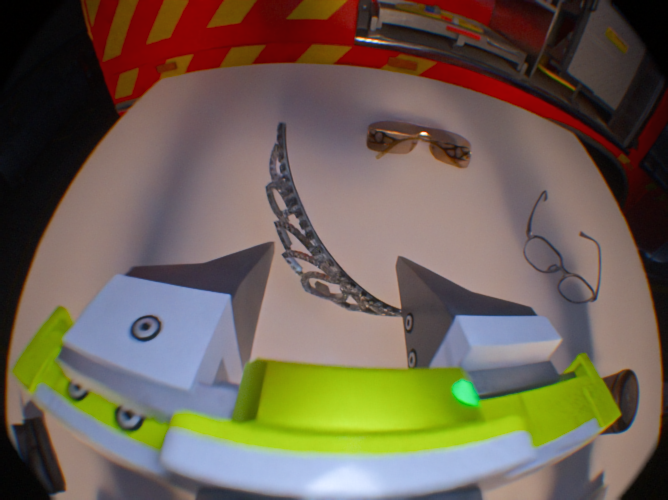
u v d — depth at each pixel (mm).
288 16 541
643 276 278
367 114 385
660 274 1598
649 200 733
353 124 367
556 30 611
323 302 236
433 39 680
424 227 282
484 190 321
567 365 207
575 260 278
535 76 706
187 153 325
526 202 321
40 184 1413
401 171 323
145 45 547
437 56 607
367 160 328
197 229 265
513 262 268
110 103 2063
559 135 468
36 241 1114
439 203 301
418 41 631
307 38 608
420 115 399
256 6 503
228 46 618
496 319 65
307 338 219
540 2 362
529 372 60
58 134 1865
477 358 58
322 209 285
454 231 283
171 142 339
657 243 993
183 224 267
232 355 65
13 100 961
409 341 96
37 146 1530
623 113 578
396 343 221
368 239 270
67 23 1179
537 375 58
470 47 715
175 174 304
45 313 191
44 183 1416
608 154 662
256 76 450
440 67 641
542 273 264
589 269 273
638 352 203
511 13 606
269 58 668
